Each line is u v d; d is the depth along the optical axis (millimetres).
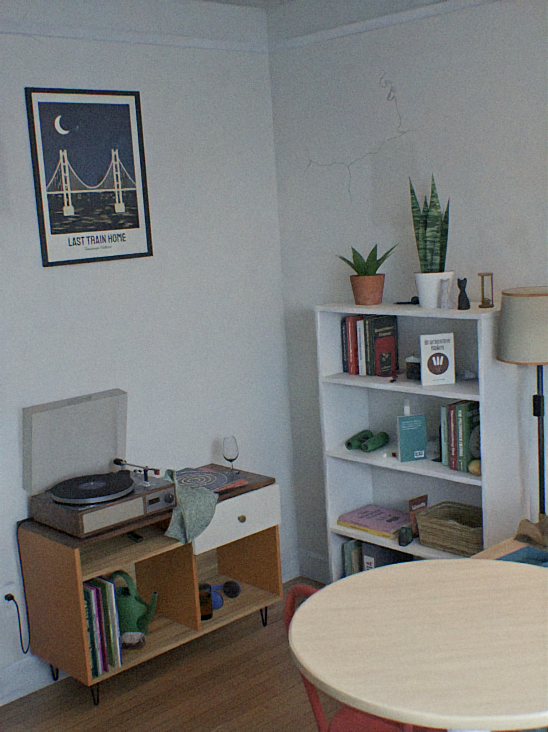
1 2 3369
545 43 3282
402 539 3736
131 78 3763
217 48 4035
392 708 1372
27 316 3534
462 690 1406
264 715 3391
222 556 4217
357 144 3957
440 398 3835
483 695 1388
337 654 1542
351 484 4091
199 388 4122
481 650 1524
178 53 3909
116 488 3433
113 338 3800
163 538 3630
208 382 4154
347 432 4047
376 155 3894
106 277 3756
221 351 4191
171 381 4015
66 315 3646
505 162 3468
